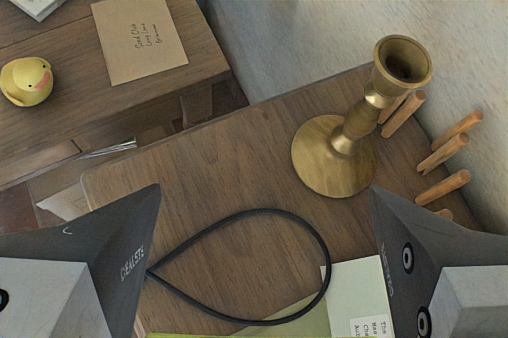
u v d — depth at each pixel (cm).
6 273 7.7
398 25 48.5
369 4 52.1
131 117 62.3
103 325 8.9
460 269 7.9
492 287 7.4
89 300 8.2
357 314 39.3
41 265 8.0
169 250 41.6
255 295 40.9
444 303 7.8
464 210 46.0
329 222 44.1
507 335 7.4
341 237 43.7
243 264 41.9
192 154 45.3
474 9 36.7
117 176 43.7
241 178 44.9
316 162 44.1
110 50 56.7
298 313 40.1
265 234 43.1
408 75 29.9
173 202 43.3
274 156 46.0
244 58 114.0
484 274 7.7
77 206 113.4
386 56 28.8
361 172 44.6
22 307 7.0
